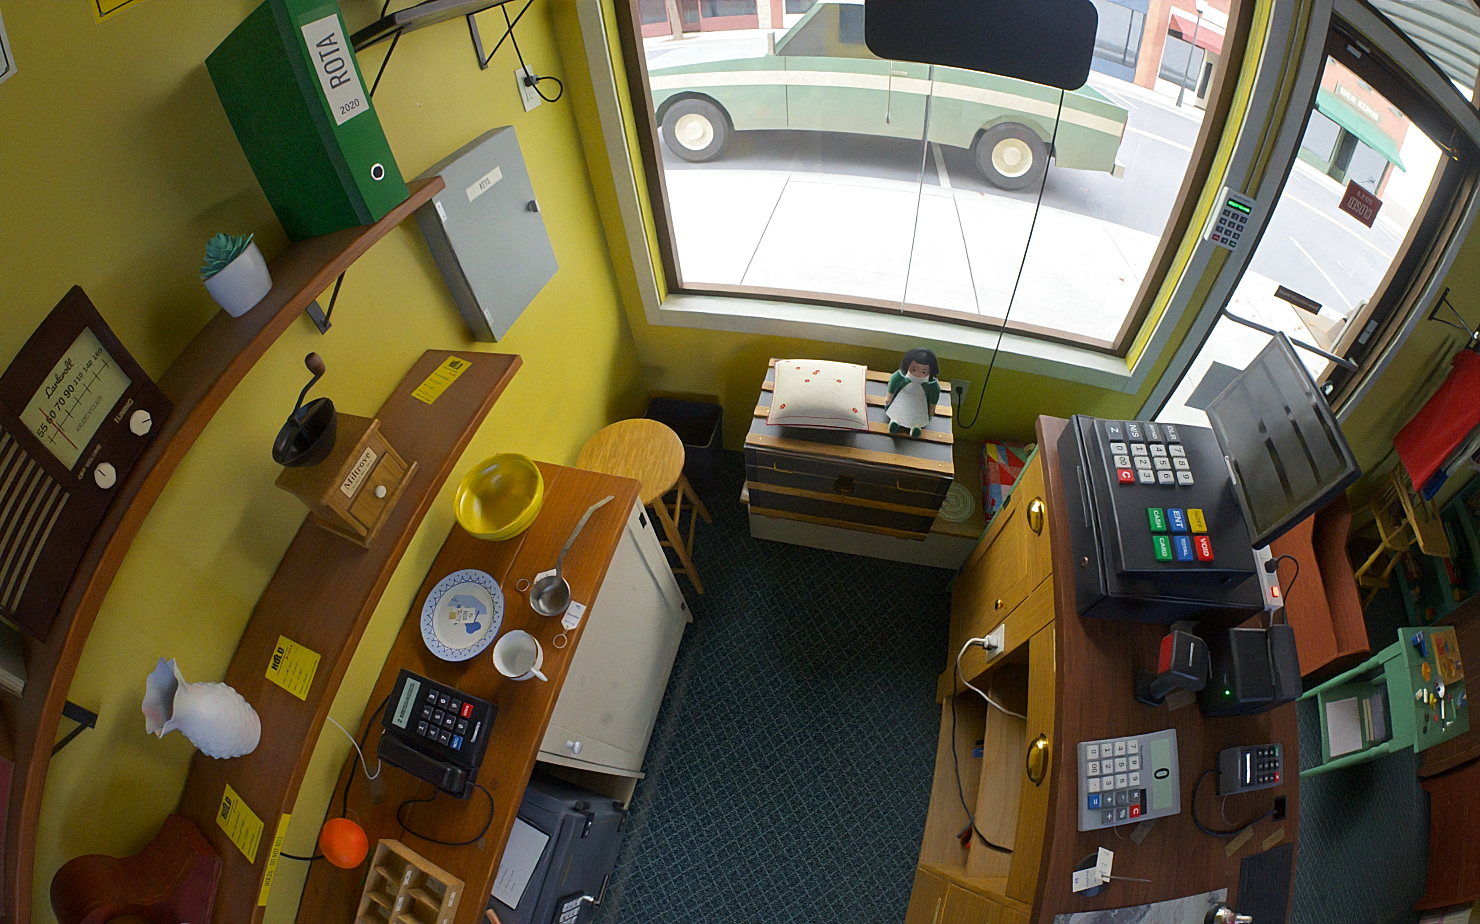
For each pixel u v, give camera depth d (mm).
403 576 911
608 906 1180
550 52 988
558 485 1092
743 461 2219
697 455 1878
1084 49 655
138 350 337
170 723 292
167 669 337
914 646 1658
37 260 157
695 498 1841
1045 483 958
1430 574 1016
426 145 749
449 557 995
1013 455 1622
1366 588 1289
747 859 1271
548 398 1384
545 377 1351
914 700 1540
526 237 1041
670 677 1670
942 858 1130
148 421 268
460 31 703
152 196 295
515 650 847
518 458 1034
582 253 1405
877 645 1676
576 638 882
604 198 1397
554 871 847
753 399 1976
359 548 611
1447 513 879
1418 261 511
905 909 1110
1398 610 1126
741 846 1299
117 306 291
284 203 469
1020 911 550
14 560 119
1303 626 1187
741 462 2217
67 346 172
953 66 797
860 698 1568
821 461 1373
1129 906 427
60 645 149
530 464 1022
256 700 461
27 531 137
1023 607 996
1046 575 909
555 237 1255
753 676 1652
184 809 333
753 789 1414
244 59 283
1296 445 476
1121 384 1389
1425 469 678
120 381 240
